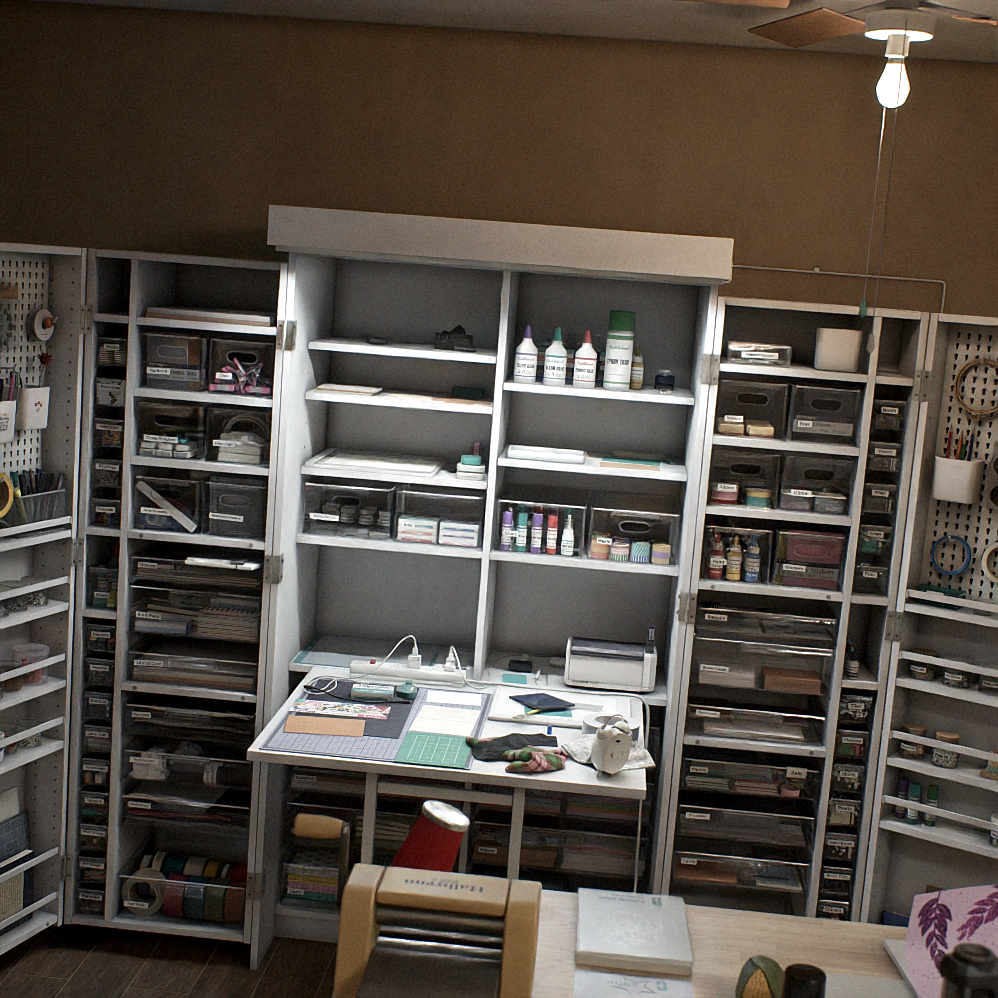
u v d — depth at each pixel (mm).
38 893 4025
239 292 4121
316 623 4429
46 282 3797
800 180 4173
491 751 3426
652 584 4334
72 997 3795
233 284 4119
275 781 4045
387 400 3972
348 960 1940
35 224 4358
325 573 4406
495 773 3327
